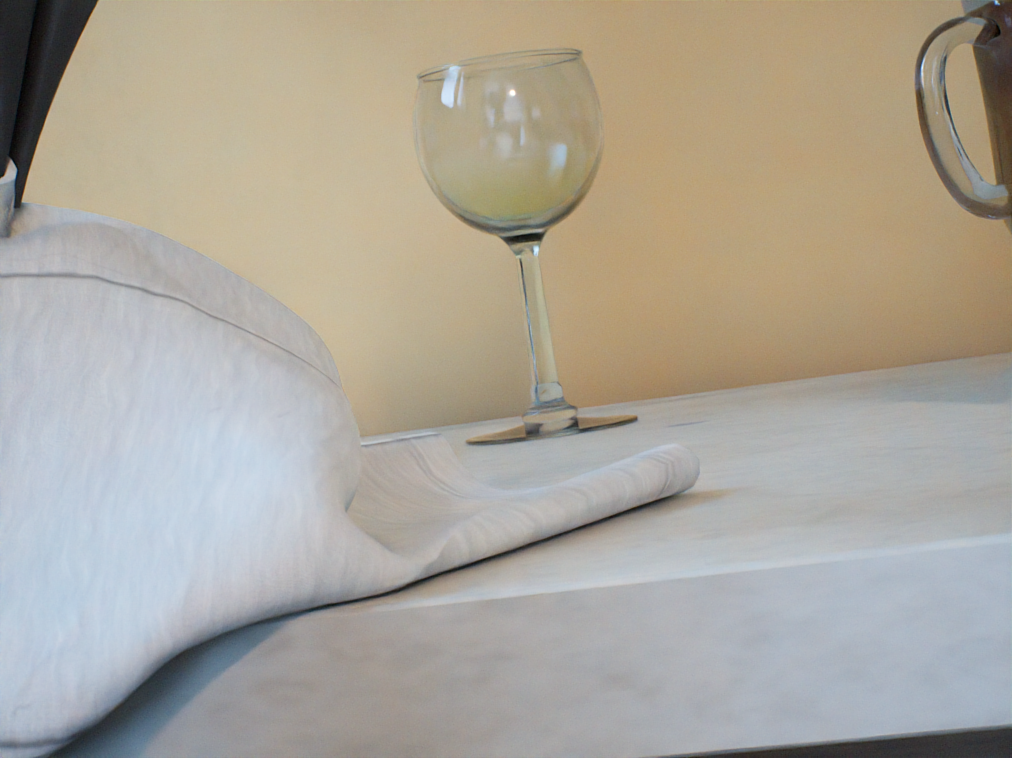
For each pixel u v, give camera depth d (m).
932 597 0.416
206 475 0.462
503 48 1.085
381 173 1.104
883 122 1.045
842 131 1.050
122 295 0.509
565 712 0.434
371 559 0.449
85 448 0.476
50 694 0.430
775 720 0.424
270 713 0.448
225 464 0.464
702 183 1.067
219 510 0.451
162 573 0.441
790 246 1.059
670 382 1.077
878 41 1.043
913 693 0.418
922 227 1.044
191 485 0.461
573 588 0.432
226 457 0.466
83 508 0.464
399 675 0.441
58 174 1.145
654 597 0.428
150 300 0.511
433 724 0.440
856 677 0.420
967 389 0.818
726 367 1.070
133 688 0.433
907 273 1.047
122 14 1.131
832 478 0.564
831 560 0.420
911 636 0.417
